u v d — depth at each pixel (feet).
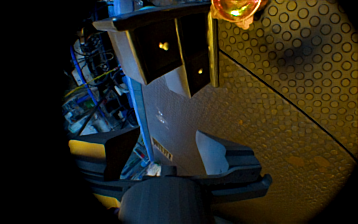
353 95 0.781
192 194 0.227
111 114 12.946
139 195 0.202
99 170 0.254
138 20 0.572
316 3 0.654
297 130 1.191
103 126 14.213
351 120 0.864
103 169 0.261
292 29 0.805
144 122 3.857
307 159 1.301
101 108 11.877
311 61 0.841
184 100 2.005
